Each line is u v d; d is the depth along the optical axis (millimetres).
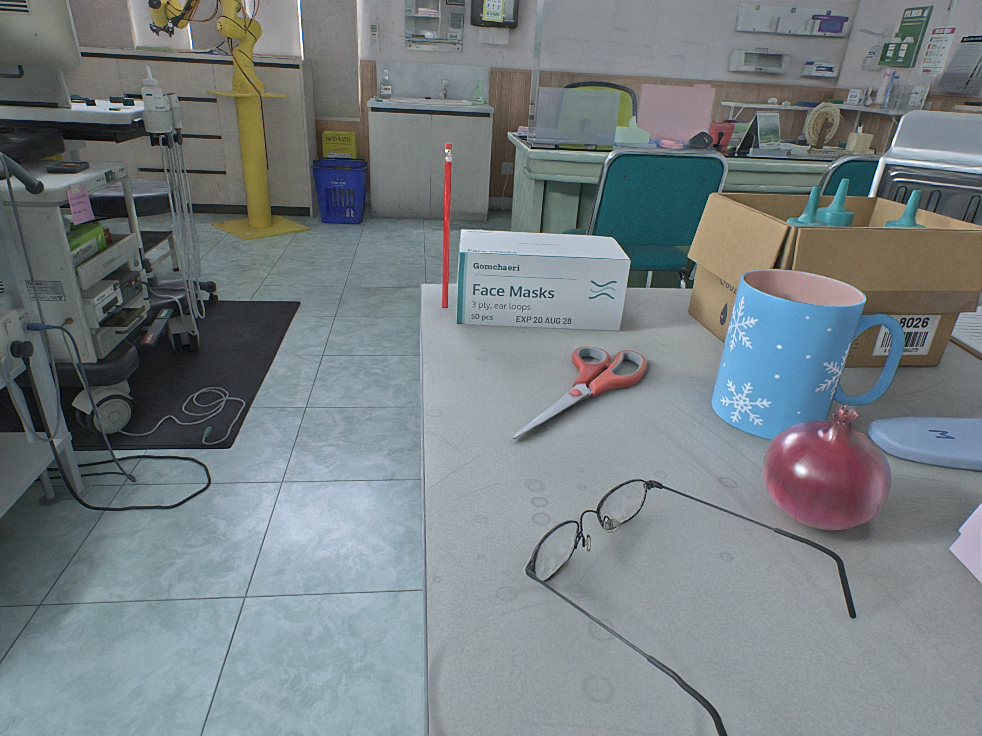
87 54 3810
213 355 2318
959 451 501
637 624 344
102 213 2232
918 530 430
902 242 602
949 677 324
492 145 4676
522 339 691
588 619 345
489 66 4446
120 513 1525
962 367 687
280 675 1154
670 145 2562
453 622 338
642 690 307
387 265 3446
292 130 4076
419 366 2340
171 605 1284
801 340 487
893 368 525
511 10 4194
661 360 661
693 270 2204
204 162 4107
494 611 347
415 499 1634
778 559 397
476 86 4475
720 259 687
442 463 471
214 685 1128
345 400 2081
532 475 463
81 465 1678
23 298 1349
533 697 301
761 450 512
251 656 1186
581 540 403
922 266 613
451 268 3460
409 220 4425
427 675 309
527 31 4373
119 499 1571
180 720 1067
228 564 1394
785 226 590
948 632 351
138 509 1541
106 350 1741
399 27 4282
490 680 308
